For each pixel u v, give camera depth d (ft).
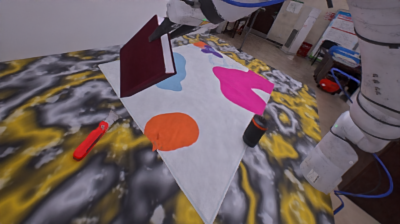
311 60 17.053
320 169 1.781
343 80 9.664
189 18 0.716
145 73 1.043
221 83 3.311
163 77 0.946
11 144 1.385
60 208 1.134
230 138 2.110
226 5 0.638
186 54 4.114
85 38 2.907
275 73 4.715
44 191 1.187
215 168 1.699
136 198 1.300
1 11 1.961
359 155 4.170
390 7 0.503
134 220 1.185
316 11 15.319
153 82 1.012
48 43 2.495
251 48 14.484
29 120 1.602
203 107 2.498
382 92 0.751
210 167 1.694
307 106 3.482
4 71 2.044
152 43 1.049
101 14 2.938
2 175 1.199
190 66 3.591
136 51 1.206
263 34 20.764
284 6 18.544
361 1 0.550
